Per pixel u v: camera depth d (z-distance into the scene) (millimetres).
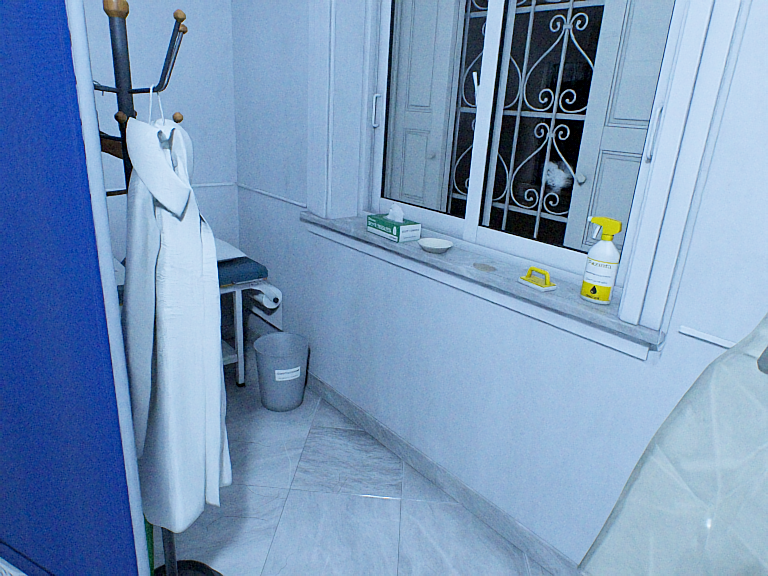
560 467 1757
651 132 1473
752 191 1216
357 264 2418
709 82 1227
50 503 1107
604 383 1582
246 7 2765
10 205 877
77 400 933
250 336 3402
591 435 1647
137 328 1098
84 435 954
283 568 1807
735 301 1281
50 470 1071
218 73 2944
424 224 2337
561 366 1686
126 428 884
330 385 2784
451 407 2108
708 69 1224
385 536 1965
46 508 1117
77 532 1092
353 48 2328
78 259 823
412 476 2289
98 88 1072
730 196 1250
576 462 1706
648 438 1508
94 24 2511
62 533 1123
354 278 2455
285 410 2700
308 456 2377
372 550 1901
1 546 1264
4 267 935
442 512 2097
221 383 1384
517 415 1858
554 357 1700
